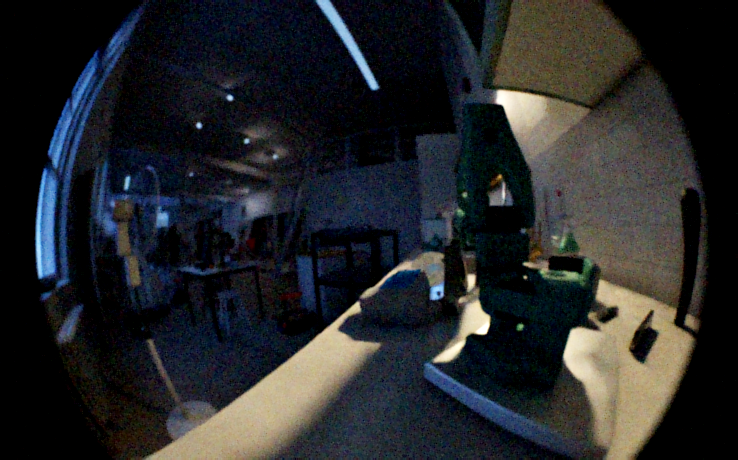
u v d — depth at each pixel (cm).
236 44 140.4
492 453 5.3
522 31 11.3
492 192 127.0
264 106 335.1
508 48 16.3
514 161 14.8
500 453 5.1
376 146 643.1
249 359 128.8
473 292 35.0
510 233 15.1
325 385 13.1
